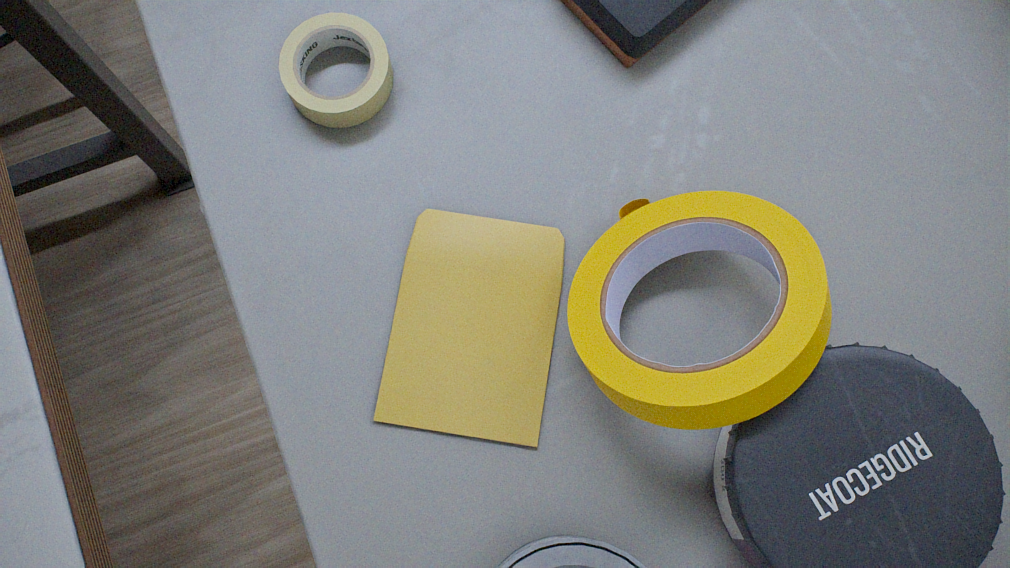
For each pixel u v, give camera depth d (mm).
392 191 489
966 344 465
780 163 489
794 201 484
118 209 1387
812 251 411
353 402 463
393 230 484
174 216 1384
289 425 461
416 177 490
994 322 467
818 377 409
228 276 479
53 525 540
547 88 501
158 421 1313
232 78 505
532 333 467
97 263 1369
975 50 502
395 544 447
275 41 510
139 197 1391
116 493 1291
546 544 387
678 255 462
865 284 473
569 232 482
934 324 467
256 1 515
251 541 1273
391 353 466
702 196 449
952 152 488
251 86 504
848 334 467
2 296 572
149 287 1359
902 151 489
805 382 409
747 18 508
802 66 501
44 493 544
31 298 588
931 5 508
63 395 582
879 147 490
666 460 454
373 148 494
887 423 405
